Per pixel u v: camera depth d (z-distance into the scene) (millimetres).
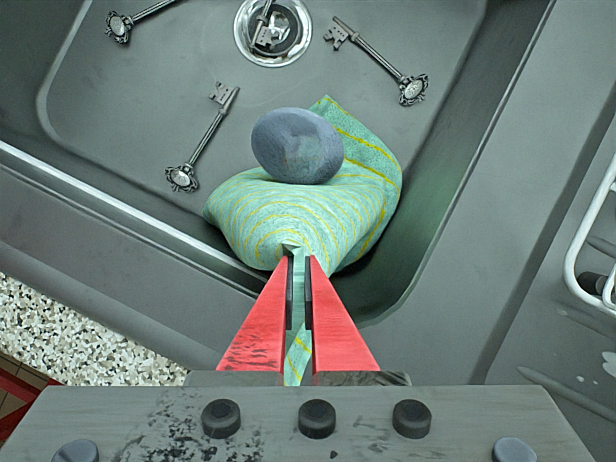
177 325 274
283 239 179
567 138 270
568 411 275
